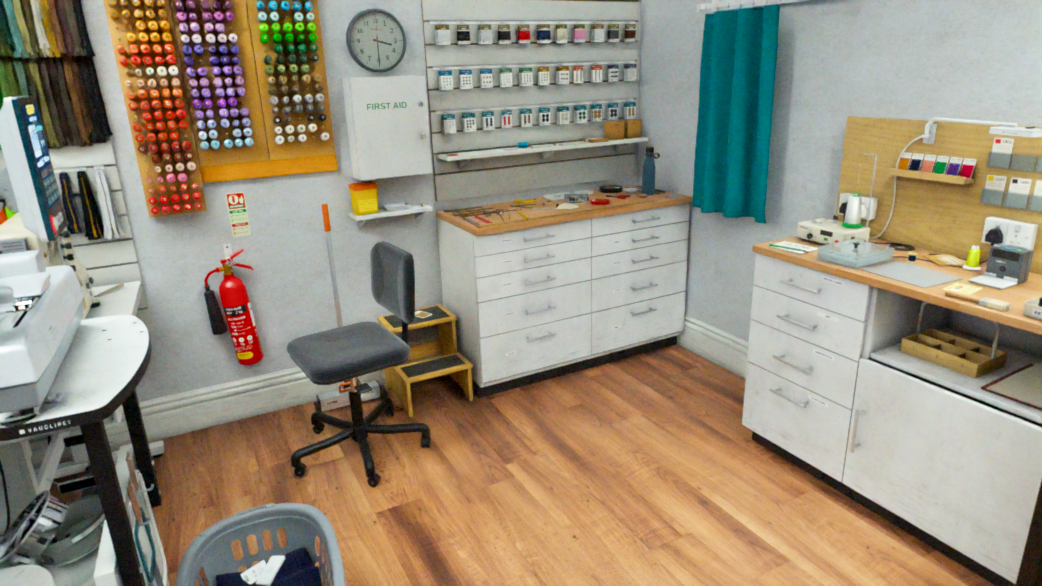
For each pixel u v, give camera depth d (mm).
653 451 2886
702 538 2352
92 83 2614
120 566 1441
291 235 3172
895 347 2351
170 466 2894
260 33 2870
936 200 2449
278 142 2966
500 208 3489
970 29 2285
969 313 1955
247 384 3252
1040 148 2129
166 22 2634
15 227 2159
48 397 1324
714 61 3151
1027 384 2031
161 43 2693
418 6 3172
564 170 3775
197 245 2989
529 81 3475
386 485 2712
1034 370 2117
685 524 2425
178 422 3134
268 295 3195
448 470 2799
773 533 2365
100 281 2830
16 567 1563
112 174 2749
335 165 3164
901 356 2280
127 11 2567
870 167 2656
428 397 3426
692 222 3690
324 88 3052
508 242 3171
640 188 3900
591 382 3528
